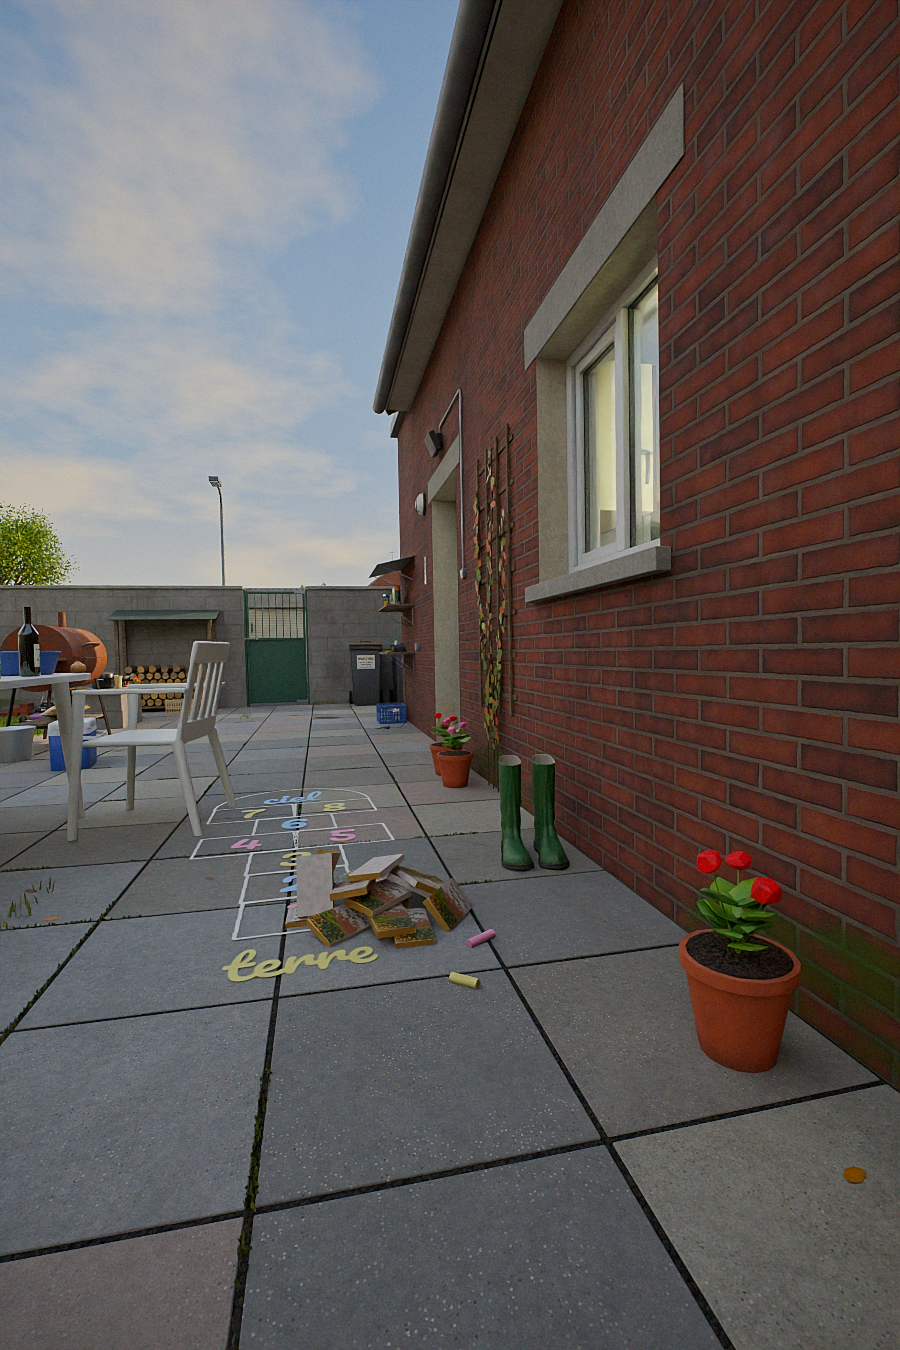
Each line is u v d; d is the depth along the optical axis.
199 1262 0.781
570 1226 0.824
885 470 1.060
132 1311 0.721
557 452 2.745
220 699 9.200
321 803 3.205
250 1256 0.789
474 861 2.276
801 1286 0.736
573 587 2.260
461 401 4.097
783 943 1.329
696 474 1.592
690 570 1.629
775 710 1.337
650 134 1.742
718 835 1.542
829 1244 0.788
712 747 1.557
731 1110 1.027
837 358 1.150
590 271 2.145
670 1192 0.871
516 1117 1.020
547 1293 0.737
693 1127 0.990
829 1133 0.970
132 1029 1.280
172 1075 1.137
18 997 1.406
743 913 1.138
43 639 5.202
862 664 1.117
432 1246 0.799
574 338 2.545
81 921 1.810
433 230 3.598
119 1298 0.737
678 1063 1.146
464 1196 0.873
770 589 1.342
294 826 2.782
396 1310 0.720
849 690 1.147
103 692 2.608
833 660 1.181
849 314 1.121
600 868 2.178
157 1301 0.733
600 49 2.033
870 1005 1.116
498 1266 0.771
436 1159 0.937
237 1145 0.970
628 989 1.401
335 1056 1.184
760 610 1.374
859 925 1.137
